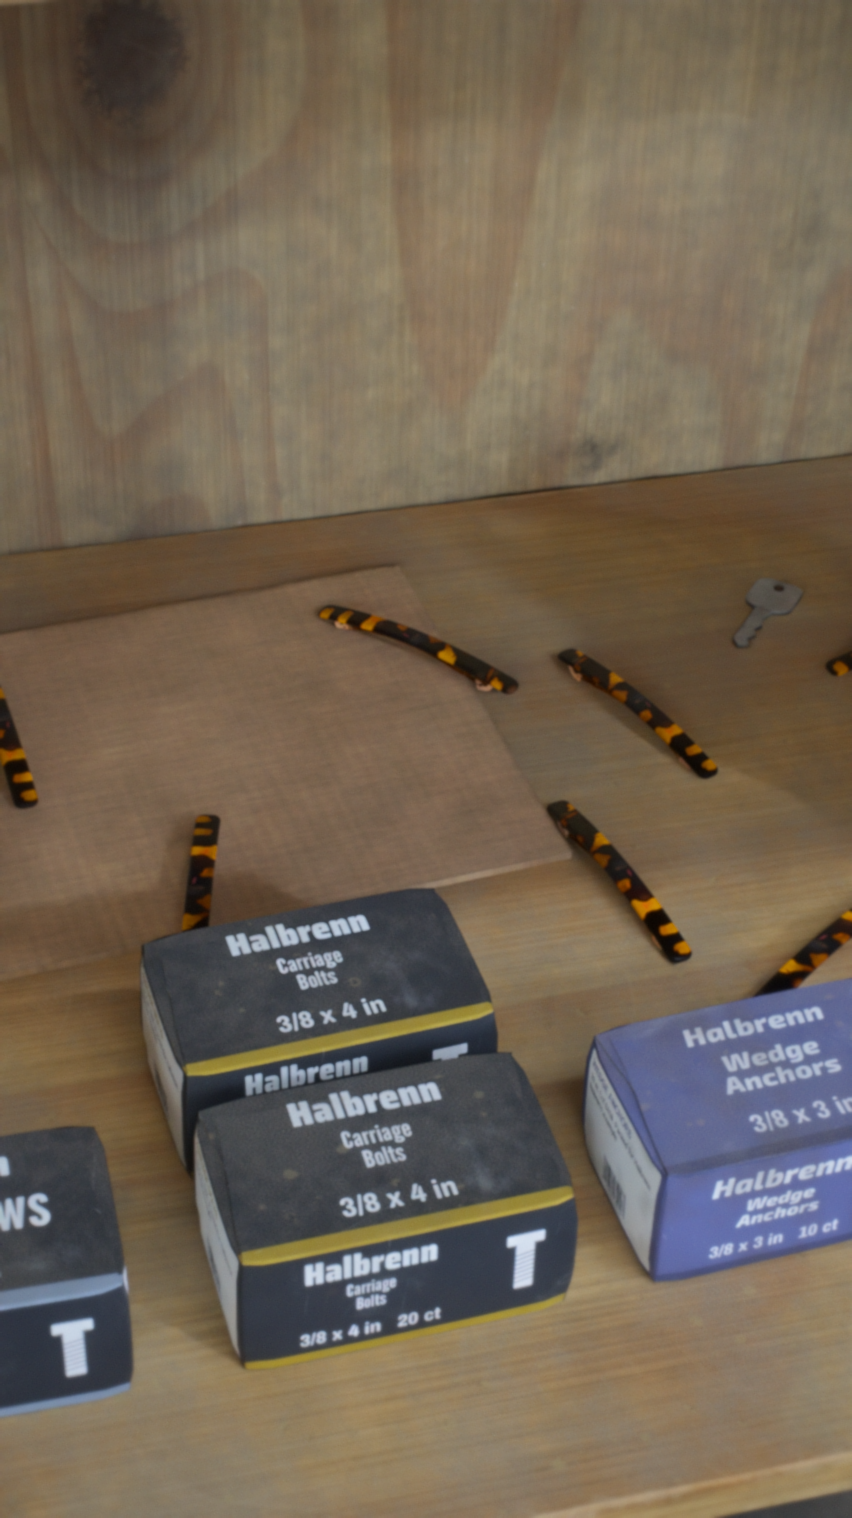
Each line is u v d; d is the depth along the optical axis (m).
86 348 1.107
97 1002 0.931
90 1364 0.780
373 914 0.896
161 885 0.977
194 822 1.007
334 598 1.129
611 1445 0.785
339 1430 0.787
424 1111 0.822
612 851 0.990
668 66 1.094
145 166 1.061
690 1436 0.788
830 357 1.209
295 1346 0.799
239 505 1.176
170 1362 0.805
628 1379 0.805
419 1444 0.783
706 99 1.108
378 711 1.066
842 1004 0.866
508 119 1.090
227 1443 0.782
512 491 1.210
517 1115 0.822
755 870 0.998
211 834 0.991
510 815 1.015
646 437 1.211
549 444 1.199
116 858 0.989
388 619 1.118
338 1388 0.799
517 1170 0.803
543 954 0.957
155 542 1.167
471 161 1.098
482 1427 0.789
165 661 1.090
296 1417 0.790
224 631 1.108
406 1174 0.801
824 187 1.150
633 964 0.954
